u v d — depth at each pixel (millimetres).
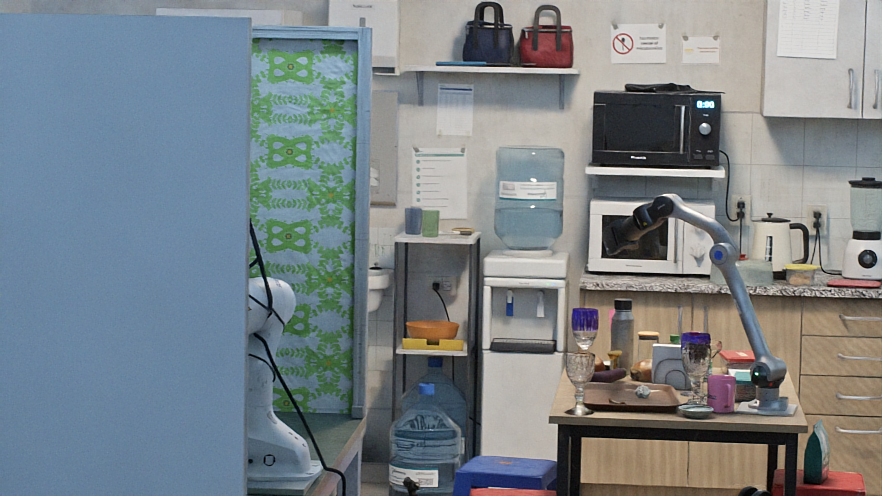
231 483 3364
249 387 4214
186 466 3367
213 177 3319
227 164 3316
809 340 7701
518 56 8293
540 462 6672
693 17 8209
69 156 3335
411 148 8371
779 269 7894
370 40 4942
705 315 7691
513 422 8057
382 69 8341
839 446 7726
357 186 4976
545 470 6557
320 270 5032
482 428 8073
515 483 6478
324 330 5045
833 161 8196
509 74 8304
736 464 7772
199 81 3307
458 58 8319
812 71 7867
